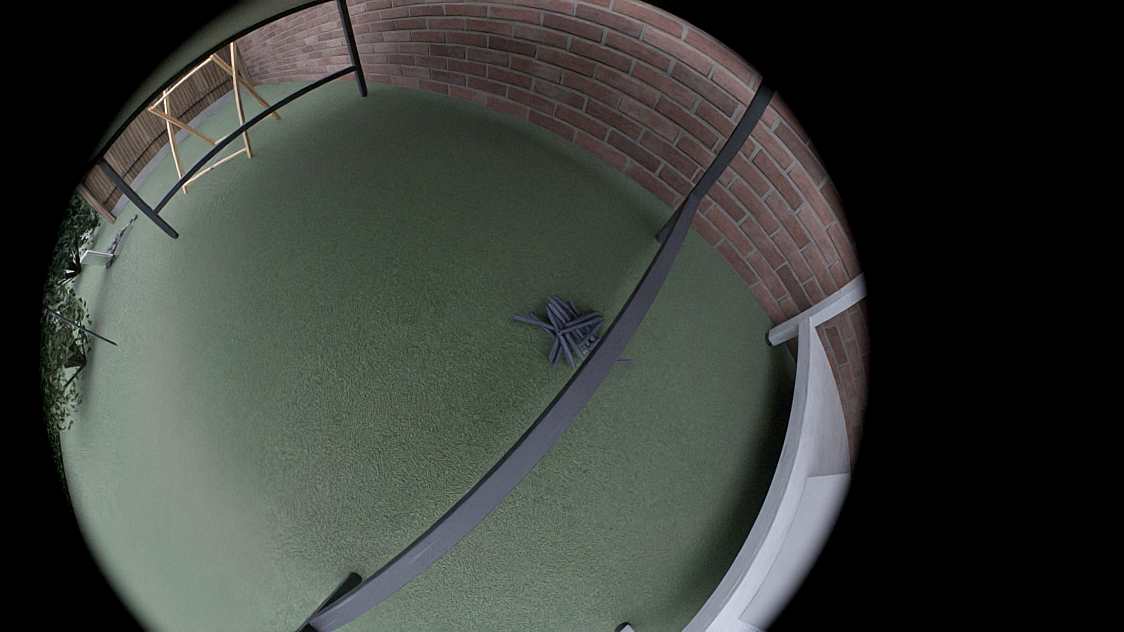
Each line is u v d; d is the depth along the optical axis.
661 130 0.500
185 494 0.477
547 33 0.425
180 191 0.937
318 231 0.692
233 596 0.391
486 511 0.292
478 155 0.768
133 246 0.859
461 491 0.496
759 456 0.452
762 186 0.335
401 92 0.986
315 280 0.642
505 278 0.623
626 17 0.213
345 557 0.455
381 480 0.505
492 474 0.305
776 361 0.531
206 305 0.646
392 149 0.798
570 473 0.497
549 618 0.397
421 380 0.561
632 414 0.524
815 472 0.206
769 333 0.536
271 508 0.483
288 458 0.518
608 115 0.594
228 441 0.527
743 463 0.456
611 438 0.512
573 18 0.319
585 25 0.324
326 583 0.432
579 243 0.652
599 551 0.441
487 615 0.409
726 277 0.625
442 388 0.555
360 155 0.798
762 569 0.174
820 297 0.303
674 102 0.383
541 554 0.450
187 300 0.660
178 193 0.934
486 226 0.670
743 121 0.183
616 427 0.518
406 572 0.270
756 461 0.450
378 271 0.640
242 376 0.575
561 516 0.472
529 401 0.542
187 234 0.773
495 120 0.850
